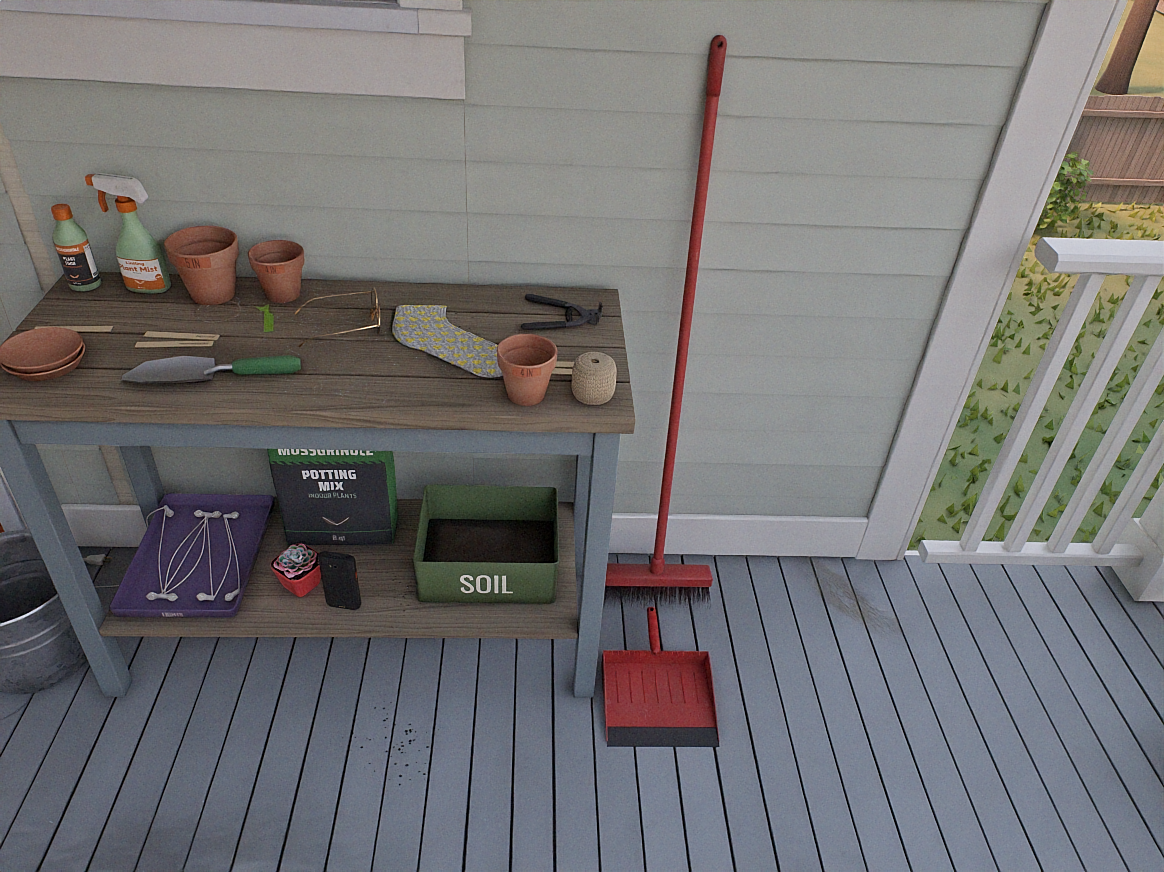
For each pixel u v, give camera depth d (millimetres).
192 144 1672
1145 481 2151
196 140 1668
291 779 1826
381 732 1919
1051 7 1562
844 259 1862
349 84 1600
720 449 2169
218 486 2197
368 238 1800
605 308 1791
